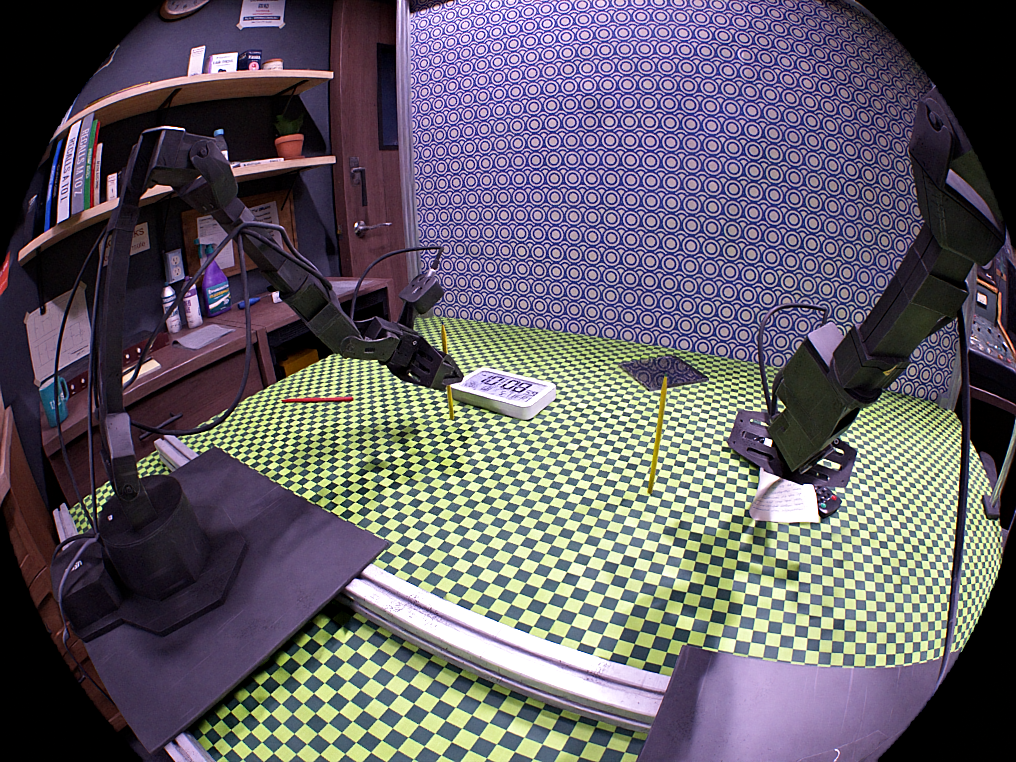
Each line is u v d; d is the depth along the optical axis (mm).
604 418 742
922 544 374
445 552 485
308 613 345
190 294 1123
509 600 421
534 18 814
